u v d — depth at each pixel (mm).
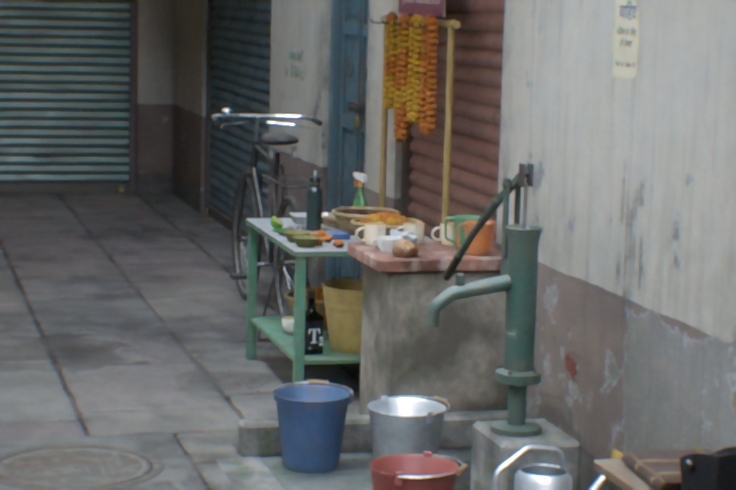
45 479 6378
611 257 6075
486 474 5986
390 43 8192
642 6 5806
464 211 7803
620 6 5972
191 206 14310
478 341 6992
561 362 6533
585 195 6294
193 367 8308
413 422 6263
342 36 9920
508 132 7059
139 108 15086
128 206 14275
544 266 6691
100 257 11578
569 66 6427
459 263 6608
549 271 6641
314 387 6696
